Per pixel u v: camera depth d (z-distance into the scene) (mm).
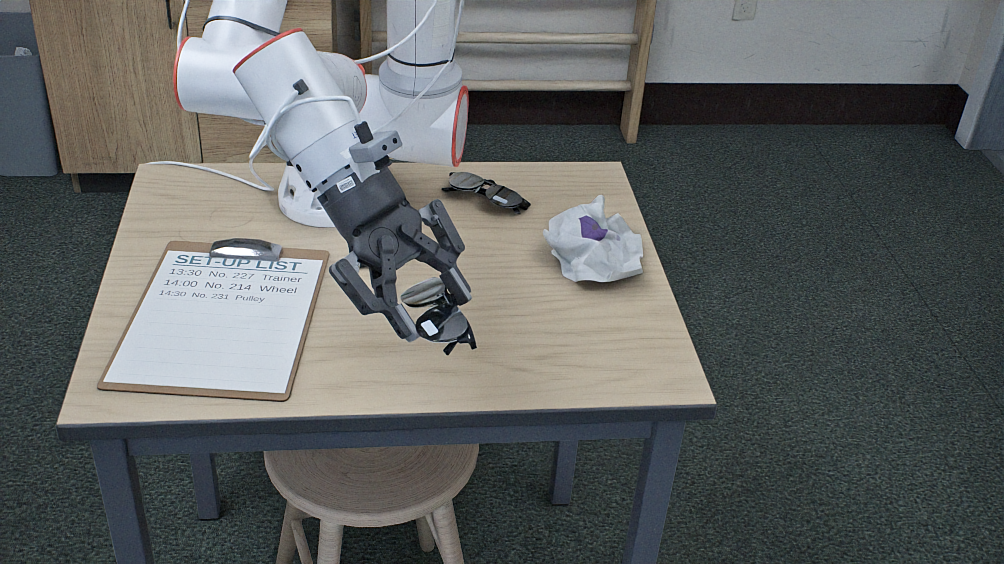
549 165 1793
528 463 2300
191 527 2110
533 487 2245
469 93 3453
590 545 2128
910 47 3530
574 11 3336
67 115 2847
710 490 2265
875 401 2524
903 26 3484
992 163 3503
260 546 2081
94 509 2133
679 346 1425
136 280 1476
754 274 2917
